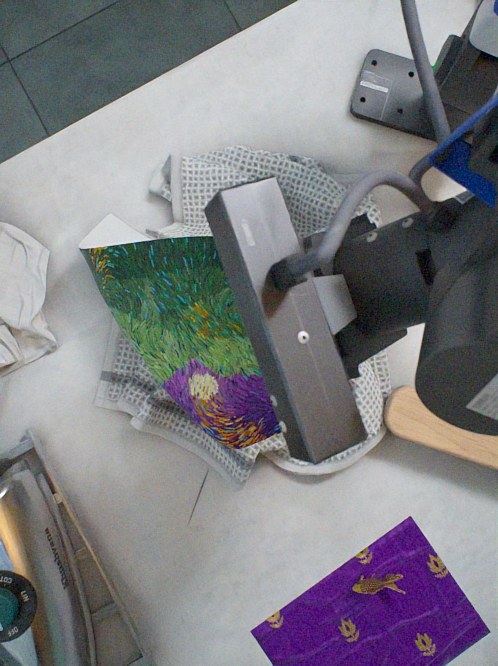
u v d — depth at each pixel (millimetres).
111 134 577
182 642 559
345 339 295
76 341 570
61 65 1414
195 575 562
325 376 242
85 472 565
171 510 564
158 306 473
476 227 248
